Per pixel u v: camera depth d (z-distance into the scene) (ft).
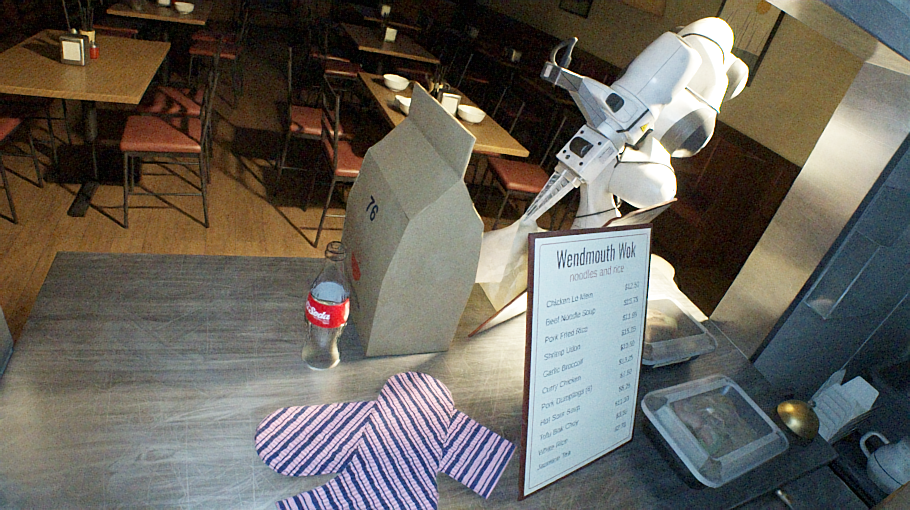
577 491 1.827
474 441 1.900
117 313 1.899
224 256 2.429
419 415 1.911
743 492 2.007
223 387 1.781
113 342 1.773
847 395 2.865
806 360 3.573
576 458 1.879
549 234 1.603
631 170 3.354
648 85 2.251
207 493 1.419
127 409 1.561
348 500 1.544
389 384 2.030
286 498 1.495
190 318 2.015
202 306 2.096
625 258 1.869
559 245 1.637
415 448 1.783
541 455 1.746
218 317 2.072
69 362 1.626
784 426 2.416
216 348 1.927
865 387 3.048
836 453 2.396
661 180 3.271
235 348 1.960
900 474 3.231
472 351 2.366
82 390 1.555
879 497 3.090
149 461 1.437
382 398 1.943
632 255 1.895
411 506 1.590
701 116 2.432
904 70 2.062
